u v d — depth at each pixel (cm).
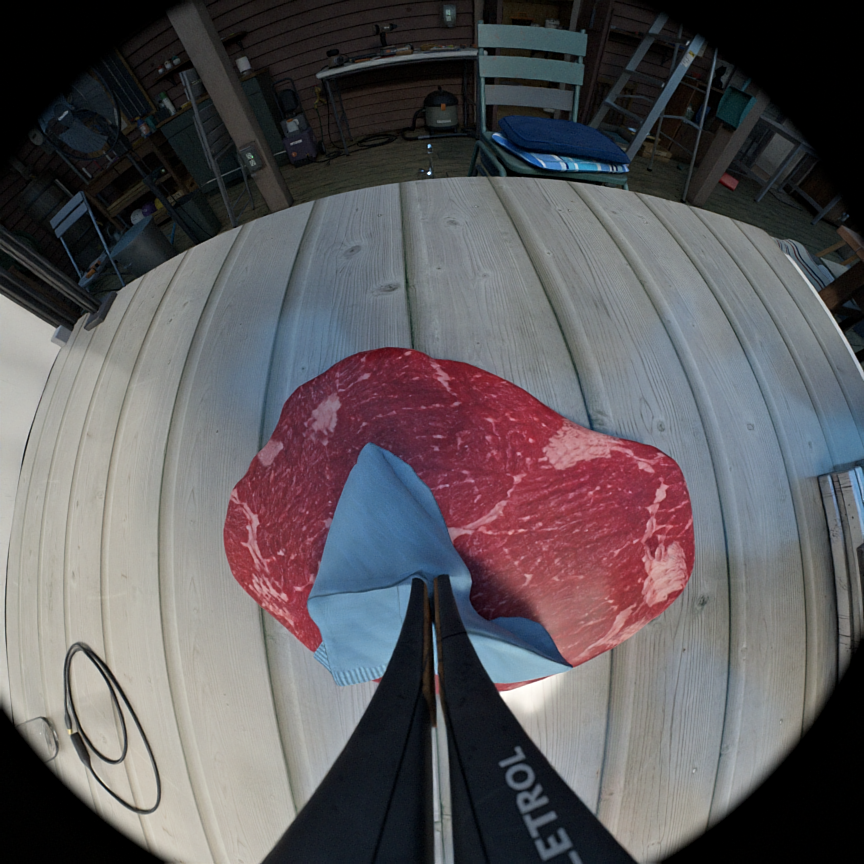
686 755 7.4
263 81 111.7
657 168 142.2
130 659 13.1
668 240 19.6
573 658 10.2
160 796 8.6
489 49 104.3
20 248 13.5
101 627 14.1
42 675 12.2
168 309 24.1
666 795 6.5
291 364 18.8
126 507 17.3
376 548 10.3
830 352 13.3
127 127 107.7
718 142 76.9
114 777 8.9
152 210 180.8
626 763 8.3
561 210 21.6
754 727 6.6
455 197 23.3
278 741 11.1
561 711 10.4
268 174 119.9
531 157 50.1
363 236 22.4
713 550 11.7
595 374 16.1
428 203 23.3
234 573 13.4
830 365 13.0
